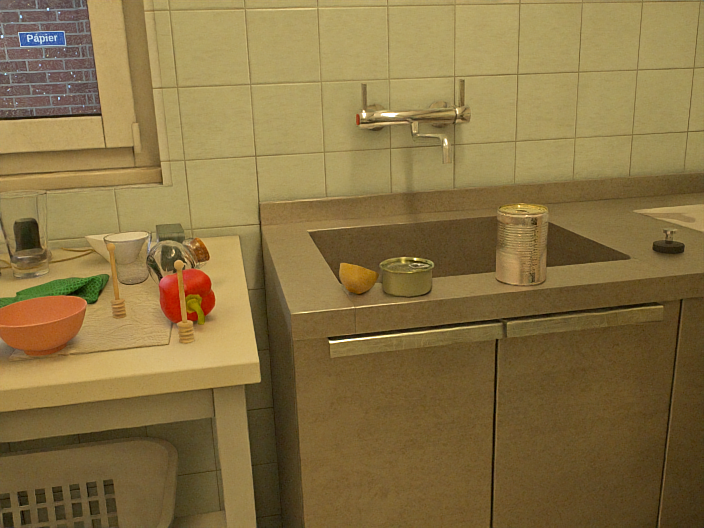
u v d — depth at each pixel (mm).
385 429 1000
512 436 1048
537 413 1046
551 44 1492
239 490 879
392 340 936
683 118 1602
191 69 1360
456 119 1425
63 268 1247
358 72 1426
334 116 1441
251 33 1365
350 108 1443
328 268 1110
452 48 1452
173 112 1375
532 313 974
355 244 1420
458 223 1453
